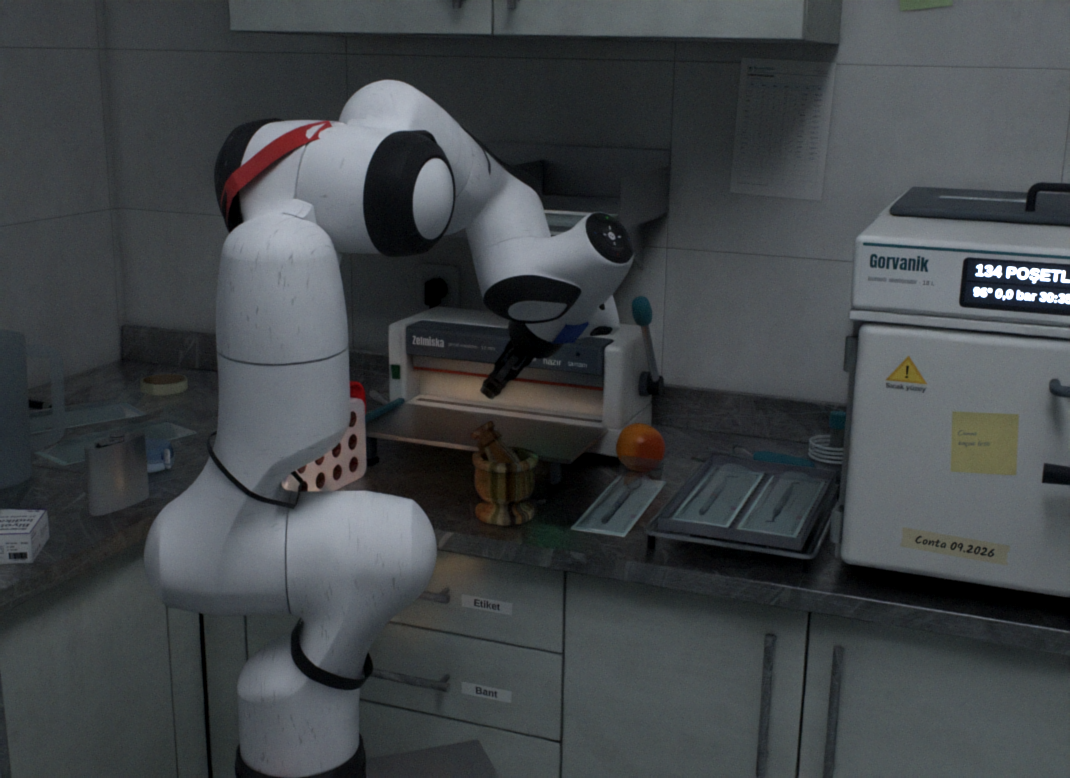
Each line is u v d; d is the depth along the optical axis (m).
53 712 1.605
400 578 1.100
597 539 1.644
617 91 2.066
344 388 1.072
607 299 1.506
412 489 1.818
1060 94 1.836
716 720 1.622
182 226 2.430
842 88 1.941
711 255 2.076
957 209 1.549
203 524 1.071
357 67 2.221
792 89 1.964
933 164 1.920
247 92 2.310
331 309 1.037
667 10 1.688
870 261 1.399
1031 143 1.865
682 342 2.129
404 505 1.124
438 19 1.805
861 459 1.456
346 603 1.094
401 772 1.399
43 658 1.577
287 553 1.081
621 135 2.082
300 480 1.147
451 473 1.890
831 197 1.986
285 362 1.022
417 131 1.089
